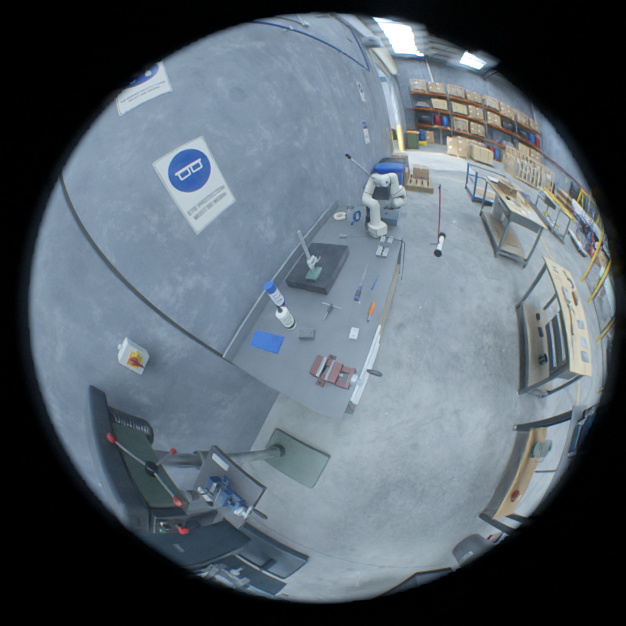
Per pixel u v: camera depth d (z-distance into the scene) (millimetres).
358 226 1486
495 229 1965
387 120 3148
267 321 1141
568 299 466
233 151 690
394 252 1209
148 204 440
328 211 1646
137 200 384
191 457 517
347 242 1389
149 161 341
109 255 345
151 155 332
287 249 1371
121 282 428
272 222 1152
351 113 1573
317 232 1571
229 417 1137
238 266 1009
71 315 191
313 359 925
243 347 1074
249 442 1391
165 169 432
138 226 436
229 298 1004
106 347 373
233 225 893
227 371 1082
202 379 903
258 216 1030
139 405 511
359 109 1722
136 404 495
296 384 869
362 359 861
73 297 198
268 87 570
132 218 396
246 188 876
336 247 1265
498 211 1947
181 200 575
